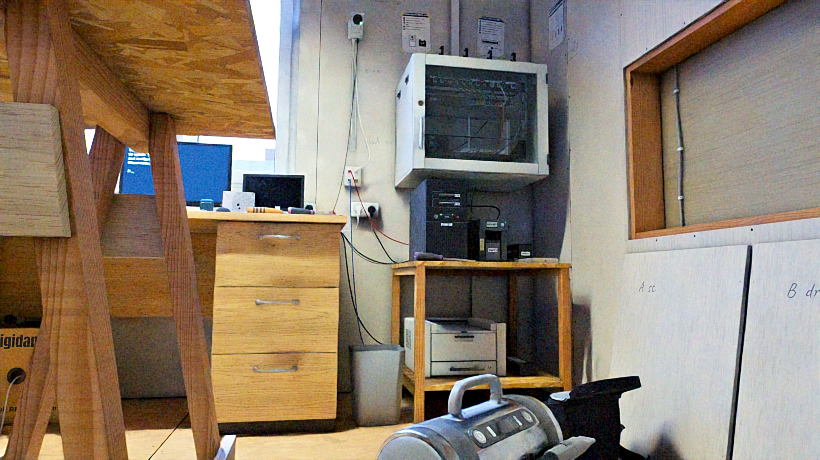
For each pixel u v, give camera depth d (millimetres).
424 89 2233
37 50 422
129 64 633
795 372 1187
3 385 1915
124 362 2328
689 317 1543
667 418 1546
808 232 1237
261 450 1651
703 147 1763
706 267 1518
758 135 1549
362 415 1927
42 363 751
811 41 1393
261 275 1833
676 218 1882
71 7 500
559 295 2128
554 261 2168
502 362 2172
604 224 2086
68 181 417
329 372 1844
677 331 1579
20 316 2179
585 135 2249
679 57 1838
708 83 1749
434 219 2130
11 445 735
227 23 528
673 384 1551
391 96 2672
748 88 1589
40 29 424
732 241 1457
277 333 1825
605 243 2075
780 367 1226
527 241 2734
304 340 1839
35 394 746
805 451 1129
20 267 2197
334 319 1865
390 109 2665
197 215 1784
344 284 2539
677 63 1889
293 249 1862
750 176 1572
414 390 1981
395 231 2610
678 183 1858
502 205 2727
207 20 523
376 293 2563
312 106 2592
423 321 1994
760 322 1304
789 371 1202
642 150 1948
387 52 2690
